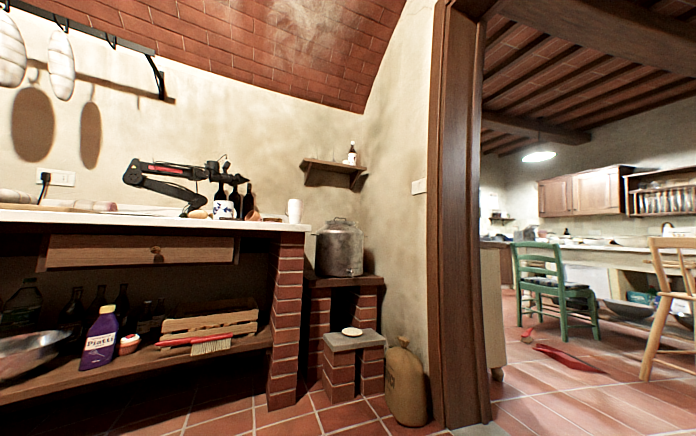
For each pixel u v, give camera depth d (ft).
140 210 4.926
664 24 8.142
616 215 13.921
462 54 4.311
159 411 4.046
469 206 4.210
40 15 4.125
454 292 3.968
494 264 5.224
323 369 4.558
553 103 12.023
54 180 4.619
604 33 7.861
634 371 6.331
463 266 4.075
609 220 14.108
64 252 3.198
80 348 4.030
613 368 6.320
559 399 4.805
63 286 4.592
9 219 2.959
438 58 4.282
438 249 3.992
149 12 4.935
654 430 4.466
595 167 14.741
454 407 3.799
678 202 11.922
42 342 3.740
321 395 4.291
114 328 3.531
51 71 3.929
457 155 4.175
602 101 12.448
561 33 7.700
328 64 5.992
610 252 7.910
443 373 3.843
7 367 3.136
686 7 8.339
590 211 13.866
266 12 5.157
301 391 4.383
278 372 3.979
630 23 7.677
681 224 12.419
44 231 3.202
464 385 3.900
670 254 7.104
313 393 4.337
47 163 4.628
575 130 14.607
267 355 4.665
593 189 13.842
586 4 7.025
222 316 4.071
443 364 3.845
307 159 5.687
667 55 8.958
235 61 5.574
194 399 4.259
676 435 4.459
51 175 4.611
